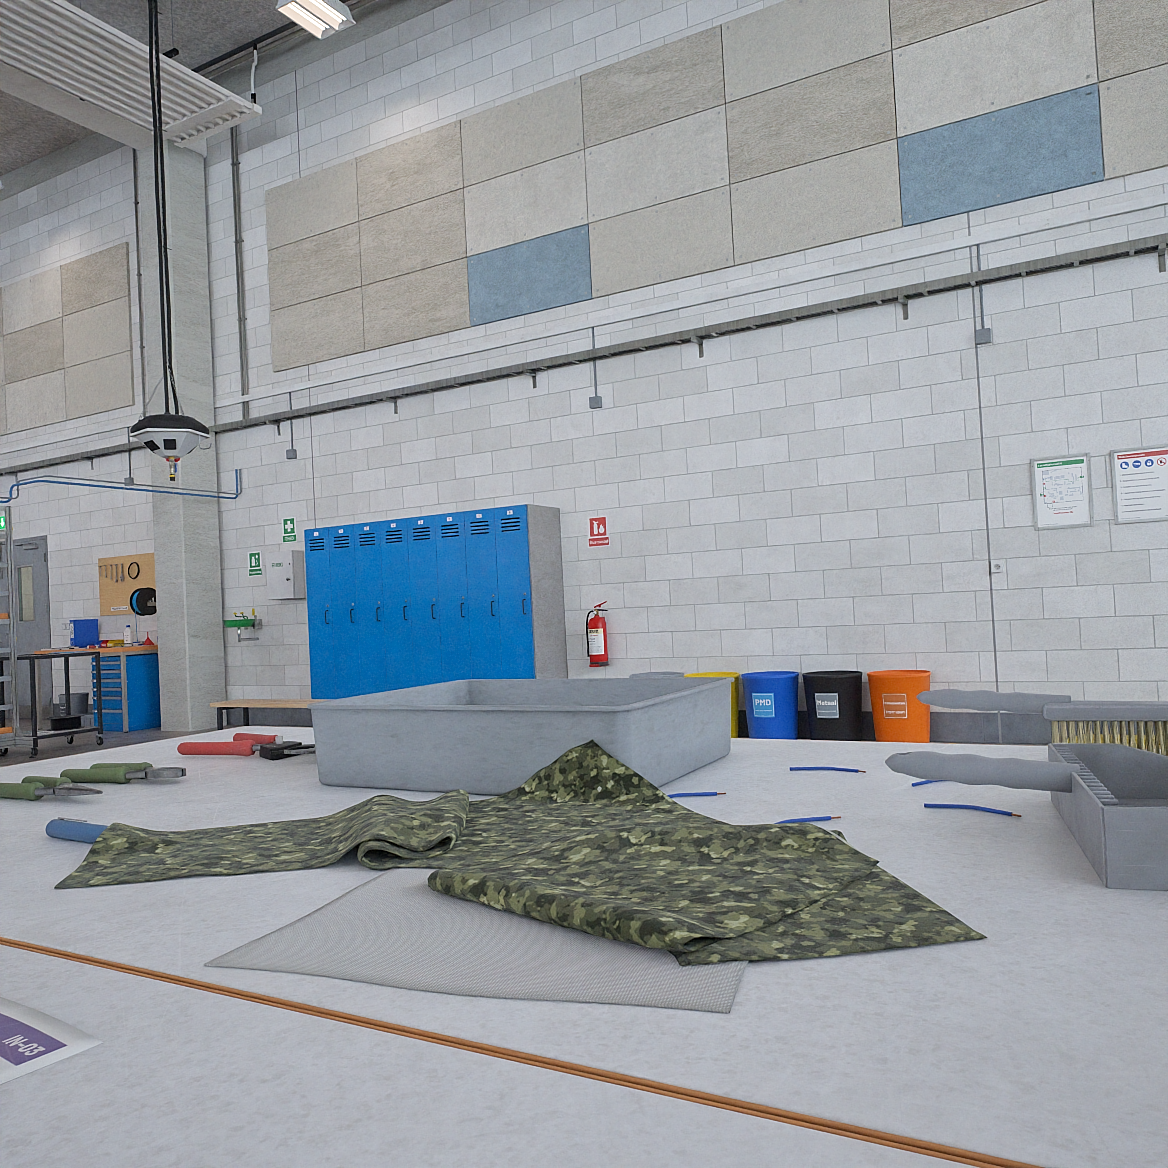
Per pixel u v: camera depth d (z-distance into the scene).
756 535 6.961
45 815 0.949
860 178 6.551
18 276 11.503
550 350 7.820
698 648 7.187
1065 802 0.703
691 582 7.213
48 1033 0.428
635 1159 0.310
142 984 0.485
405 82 8.558
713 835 0.664
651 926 0.484
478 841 0.734
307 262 9.109
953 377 6.292
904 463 6.447
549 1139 0.325
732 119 7.004
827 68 6.660
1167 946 0.466
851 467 6.622
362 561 8.165
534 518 7.432
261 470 9.474
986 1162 0.302
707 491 7.147
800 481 6.799
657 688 1.155
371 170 8.712
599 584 7.602
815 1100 0.341
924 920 0.513
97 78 8.075
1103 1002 0.408
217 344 9.782
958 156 6.240
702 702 1.022
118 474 10.578
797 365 6.807
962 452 6.267
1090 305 5.899
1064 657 5.976
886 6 6.462
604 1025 0.411
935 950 0.476
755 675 6.832
